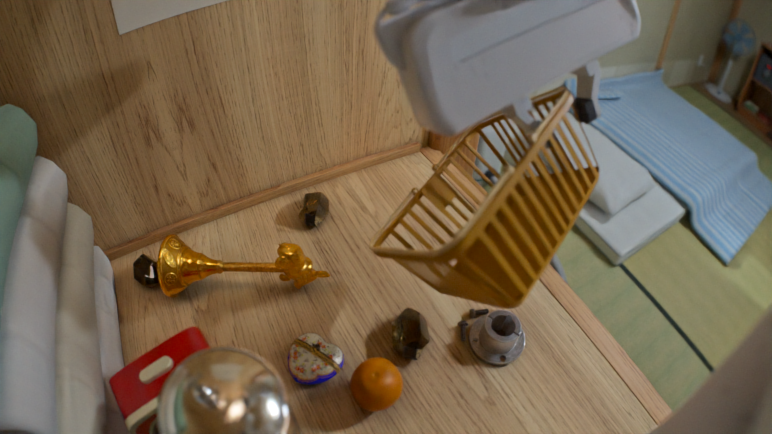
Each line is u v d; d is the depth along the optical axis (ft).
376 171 2.042
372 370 1.168
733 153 6.555
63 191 1.085
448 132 0.795
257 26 1.333
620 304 4.526
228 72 1.403
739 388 0.365
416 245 1.722
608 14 0.785
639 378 1.286
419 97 0.773
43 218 0.915
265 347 1.387
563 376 1.318
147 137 1.392
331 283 1.584
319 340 1.340
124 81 1.194
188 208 1.715
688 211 5.558
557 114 0.860
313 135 1.806
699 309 4.420
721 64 9.671
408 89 0.810
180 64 1.277
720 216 5.397
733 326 4.194
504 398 1.272
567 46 0.789
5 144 0.760
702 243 5.241
